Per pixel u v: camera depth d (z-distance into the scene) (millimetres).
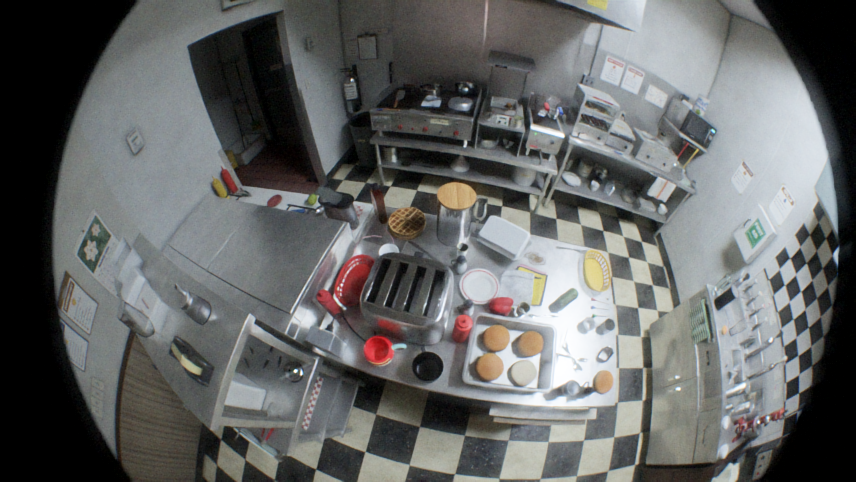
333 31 1767
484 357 802
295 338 736
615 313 1878
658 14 925
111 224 380
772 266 623
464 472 1162
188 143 858
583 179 2482
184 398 276
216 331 406
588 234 2420
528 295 973
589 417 789
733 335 814
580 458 1158
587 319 919
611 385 732
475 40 1840
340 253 1004
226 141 2863
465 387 779
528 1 1312
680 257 1942
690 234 1808
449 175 2393
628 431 1223
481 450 1264
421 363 820
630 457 1068
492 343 830
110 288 369
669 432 897
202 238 896
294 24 1256
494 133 2351
